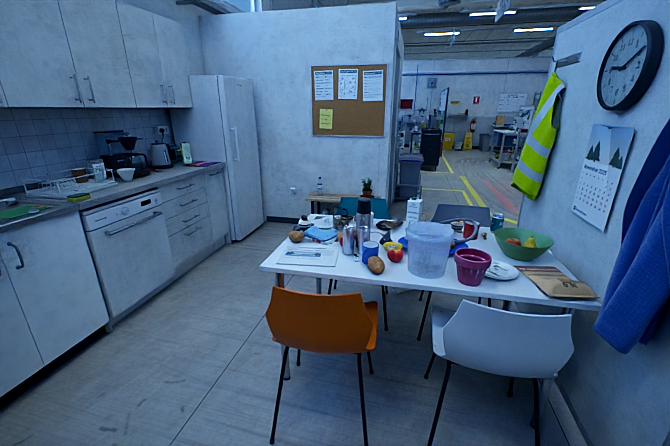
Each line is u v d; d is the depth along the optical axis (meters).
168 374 1.794
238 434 1.465
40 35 1.808
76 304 1.856
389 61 3.261
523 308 2.146
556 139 1.855
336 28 3.271
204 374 1.795
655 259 0.899
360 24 3.210
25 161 2.057
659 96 1.097
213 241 3.179
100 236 1.964
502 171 7.584
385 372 1.811
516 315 1.027
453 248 1.649
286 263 1.489
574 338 1.502
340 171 3.763
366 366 1.852
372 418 1.542
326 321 1.182
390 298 2.515
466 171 7.576
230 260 3.136
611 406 1.213
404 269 1.450
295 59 3.462
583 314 1.445
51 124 2.187
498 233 1.649
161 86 2.695
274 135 3.801
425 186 6.116
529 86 10.677
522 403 1.622
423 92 11.463
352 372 1.810
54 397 1.650
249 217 3.658
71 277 1.816
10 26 1.673
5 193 1.963
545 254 1.602
